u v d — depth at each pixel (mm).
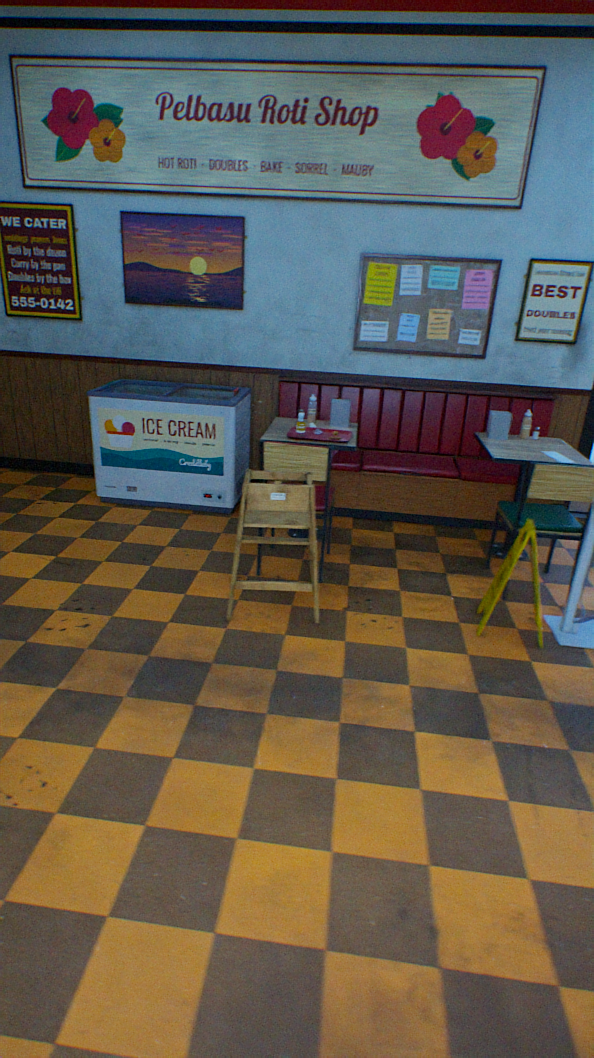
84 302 4677
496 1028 1452
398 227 4222
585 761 2306
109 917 1654
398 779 2173
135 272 4534
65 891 1717
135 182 4297
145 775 2130
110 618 3086
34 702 2459
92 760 2183
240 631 3035
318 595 3428
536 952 1625
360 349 4548
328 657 2862
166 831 1920
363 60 3877
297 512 3188
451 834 1965
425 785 2153
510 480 4266
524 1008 1496
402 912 1710
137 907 1684
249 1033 1416
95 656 2774
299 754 2263
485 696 2647
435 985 1535
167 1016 1440
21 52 4083
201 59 3961
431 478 4333
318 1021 1447
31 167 4340
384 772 2201
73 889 1724
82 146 4249
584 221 4076
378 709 2528
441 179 4069
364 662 2839
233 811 2005
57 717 2383
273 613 3216
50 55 4053
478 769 2239
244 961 1565
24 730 2307
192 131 4133
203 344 4694
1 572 3490
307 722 2431
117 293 4621
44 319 4765
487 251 4214
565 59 3754
